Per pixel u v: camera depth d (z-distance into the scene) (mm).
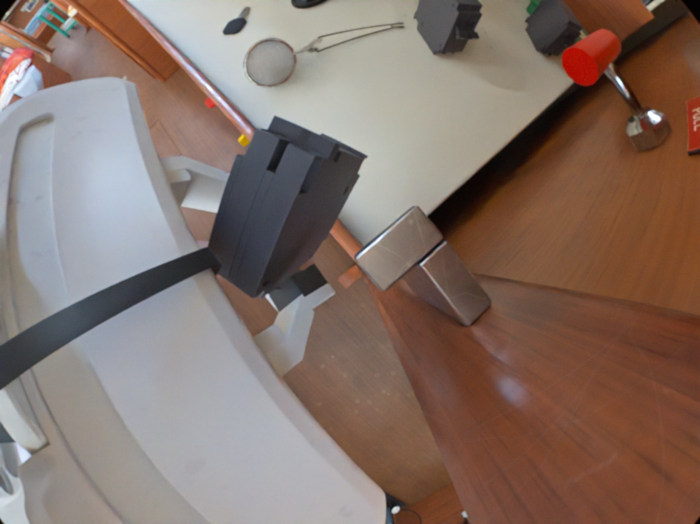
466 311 63
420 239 62
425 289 81
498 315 57
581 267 57
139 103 65
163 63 898
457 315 64
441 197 208
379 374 1100
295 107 205
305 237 111
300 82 203
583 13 141
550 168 146
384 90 203
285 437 52
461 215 273
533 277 76
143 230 52
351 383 1104
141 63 779
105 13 340
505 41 194
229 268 88
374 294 209
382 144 206
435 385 54
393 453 1128
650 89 58
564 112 269
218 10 194
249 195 77
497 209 178
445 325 75
